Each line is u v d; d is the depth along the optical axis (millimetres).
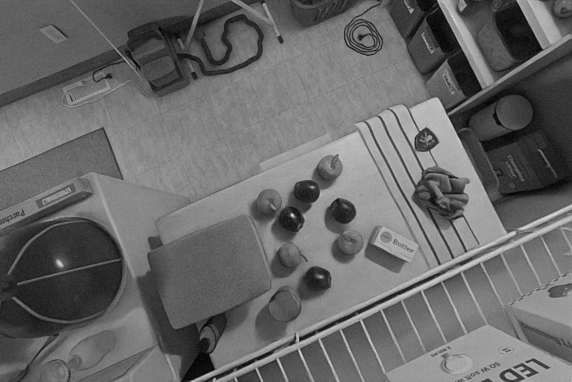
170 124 1829
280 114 1839
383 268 927
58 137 1818
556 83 1431
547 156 1522
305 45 1877
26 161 1797
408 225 937
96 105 1837
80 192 830
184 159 1812
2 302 644
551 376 224
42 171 1791
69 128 1823
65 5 1415
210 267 735
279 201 885
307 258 928
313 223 938
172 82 1733
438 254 929
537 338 298
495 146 1813
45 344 827
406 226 939
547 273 803
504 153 1628
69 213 870
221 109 1839
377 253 931
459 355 286
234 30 1883
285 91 1851
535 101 1563
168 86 1759
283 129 1831
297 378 836
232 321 911
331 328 317
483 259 323
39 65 1671
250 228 773
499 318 704
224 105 1841
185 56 1800
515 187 1670
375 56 1874
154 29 1671
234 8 1869
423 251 929
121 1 1513
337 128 1834
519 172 1595
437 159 957
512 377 236
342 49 1877
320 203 943
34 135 1818
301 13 1739
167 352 850
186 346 972
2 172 1789
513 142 1570
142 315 848
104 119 1830
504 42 1255
